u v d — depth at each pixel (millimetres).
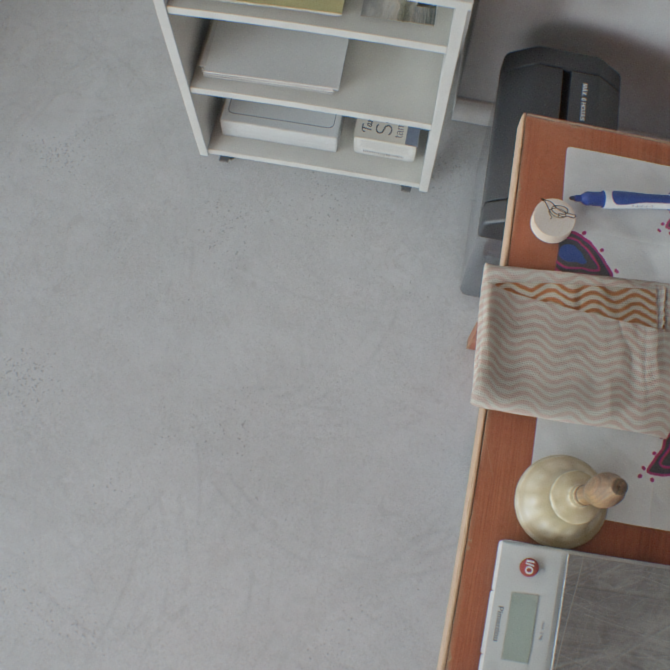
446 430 1479
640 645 645
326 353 1520
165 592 1399
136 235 1588
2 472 1458
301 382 1505
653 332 749
